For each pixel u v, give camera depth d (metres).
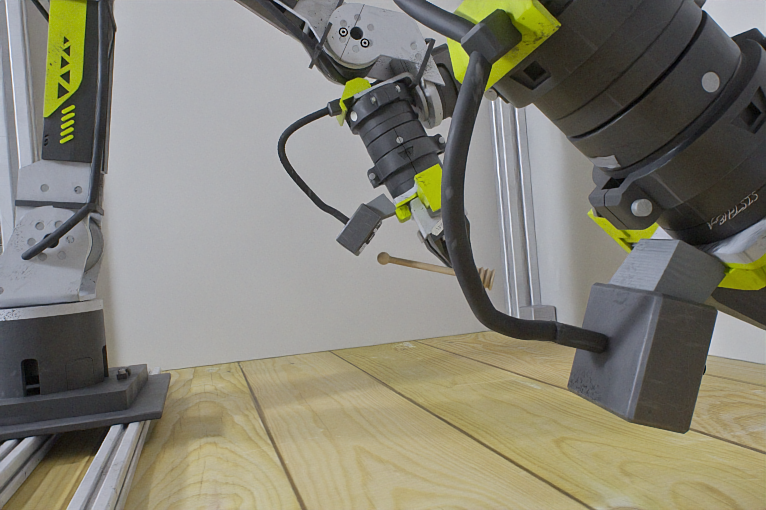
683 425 0.203
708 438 0.388
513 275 0.940
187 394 0.665
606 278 0.792
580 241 0.839
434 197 0.505
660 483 0.324
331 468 0.390
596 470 0.350
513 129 0.951
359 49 0.564
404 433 0.453
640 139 0.200
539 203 0.930
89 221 0.542
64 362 0.503
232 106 0.870
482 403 0.522
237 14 0.875
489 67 0.184
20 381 0.490
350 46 0.563
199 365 0.851
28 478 0.421
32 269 0.505
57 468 0.439
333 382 0.664
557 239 0.892
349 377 0.685
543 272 0.935
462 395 0.556
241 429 0.503
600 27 0.182
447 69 0.589
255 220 0.875
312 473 0.384
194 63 0.858
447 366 0.701
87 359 0.519
